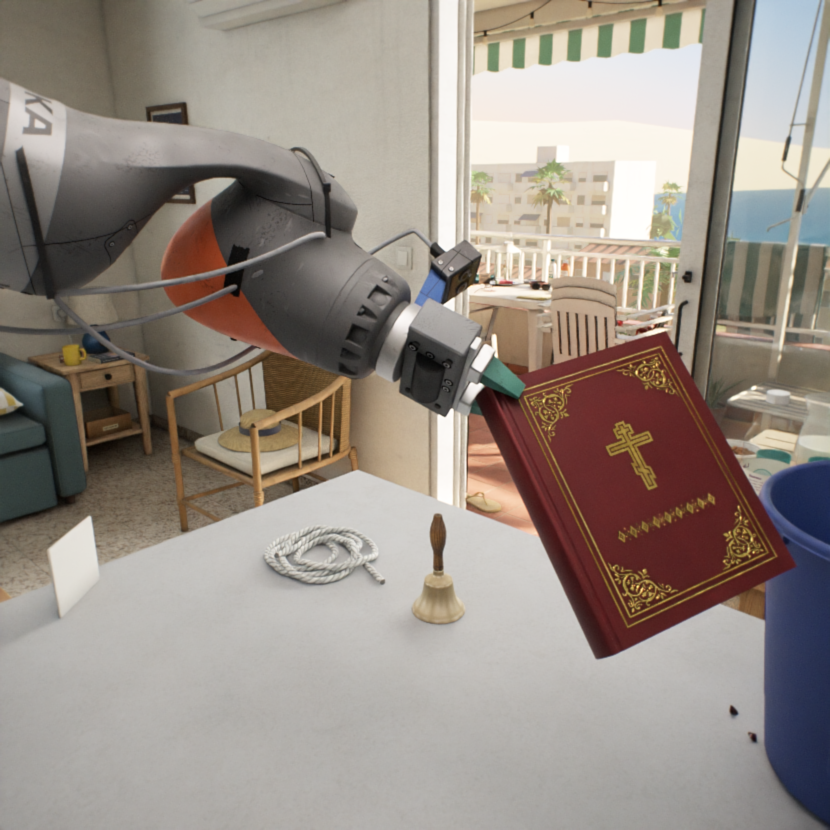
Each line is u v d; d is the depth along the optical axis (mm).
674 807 791
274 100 3127
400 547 1346
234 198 588
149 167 517
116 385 4248
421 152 2639
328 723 913
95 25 3902
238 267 565
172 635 1092
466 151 2745
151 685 985
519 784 821
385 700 952
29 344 3985
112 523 3285
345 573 1242
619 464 598
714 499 607
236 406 3883
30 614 1149
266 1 2841
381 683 984
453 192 2695
